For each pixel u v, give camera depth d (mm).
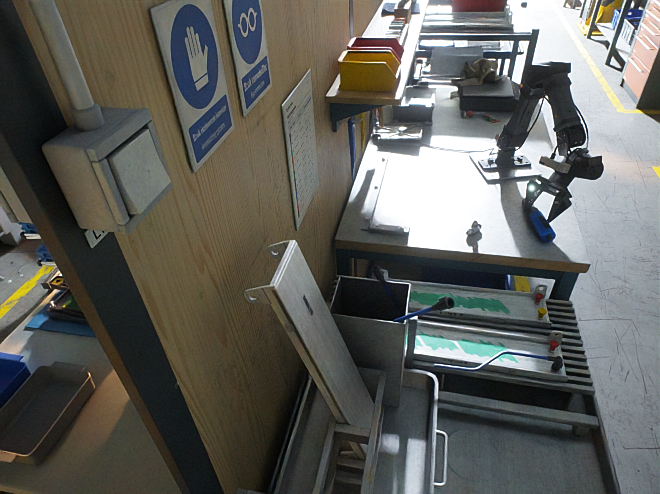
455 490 1058
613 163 3560
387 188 1729
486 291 1406
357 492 1006
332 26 1248
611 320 2350
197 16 564
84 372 1069
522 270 1432
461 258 1441
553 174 1469
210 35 599
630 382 2069
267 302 718
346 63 1216
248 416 904
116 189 380
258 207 842
